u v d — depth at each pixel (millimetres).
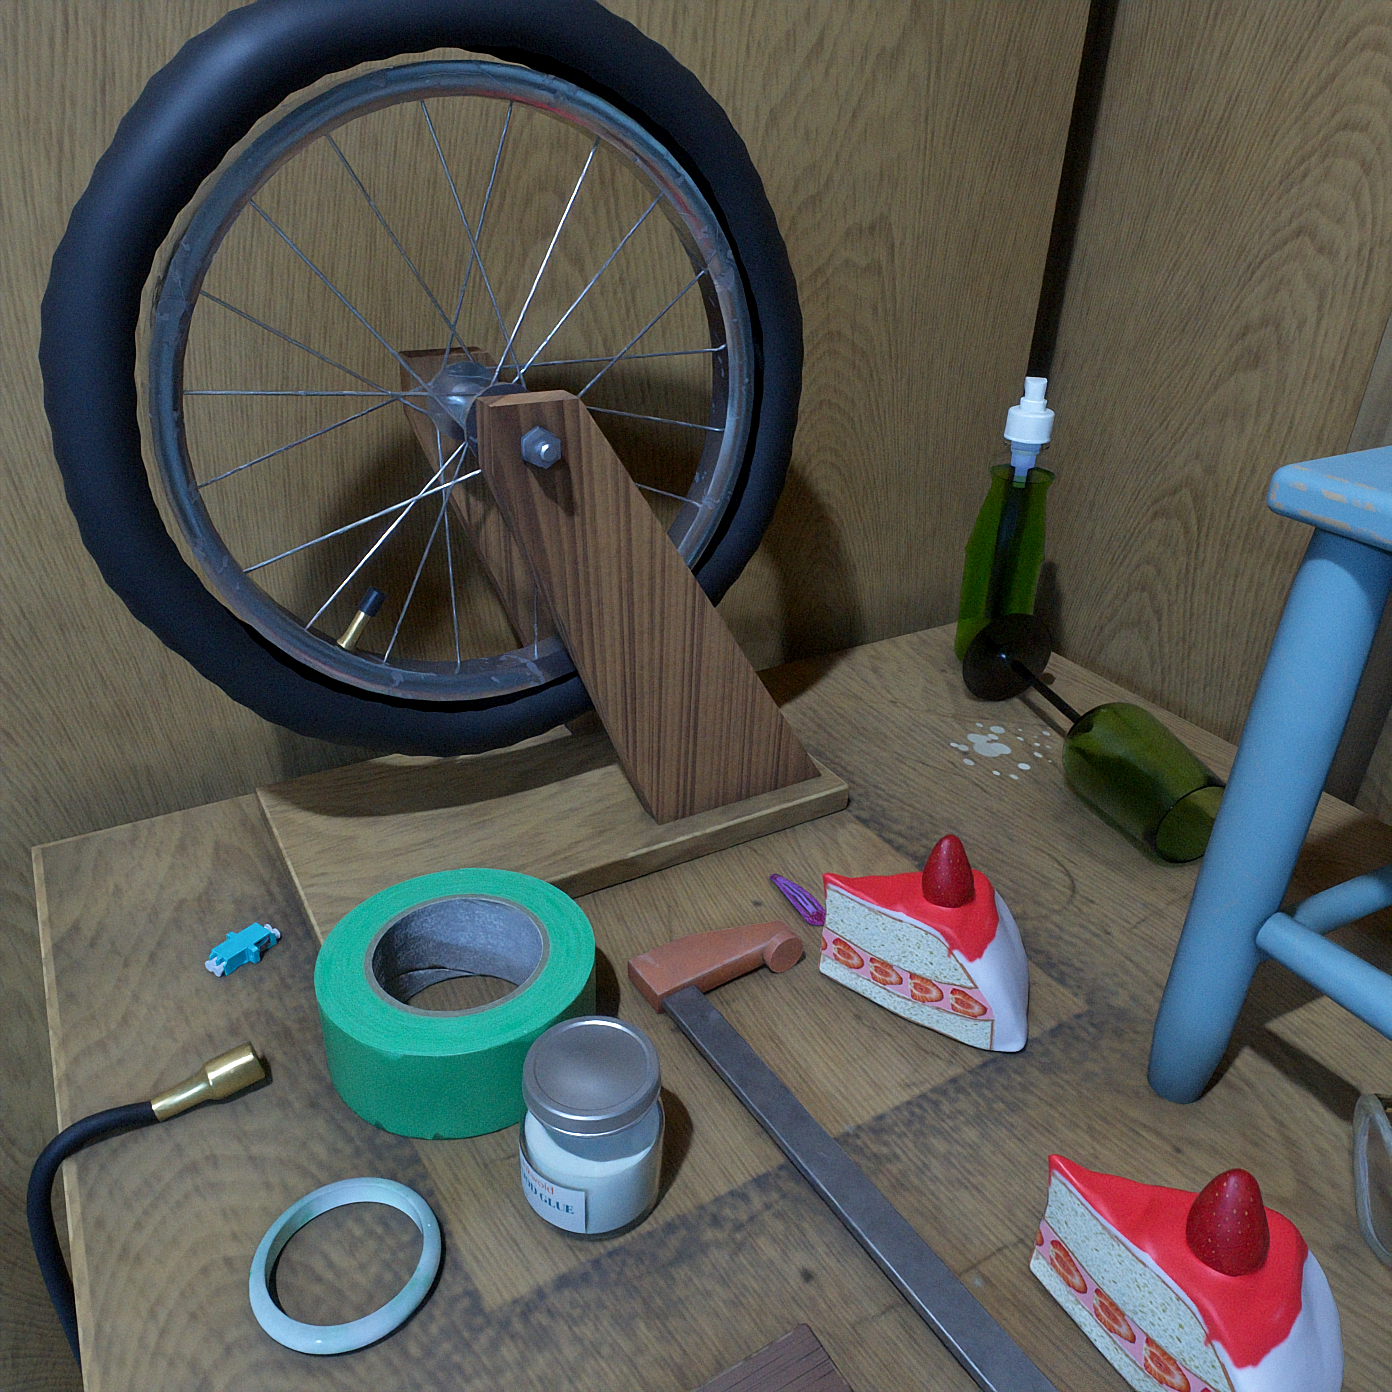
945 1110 491
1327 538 380
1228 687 947
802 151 733
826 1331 399
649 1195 437
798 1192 450
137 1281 406
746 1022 534
